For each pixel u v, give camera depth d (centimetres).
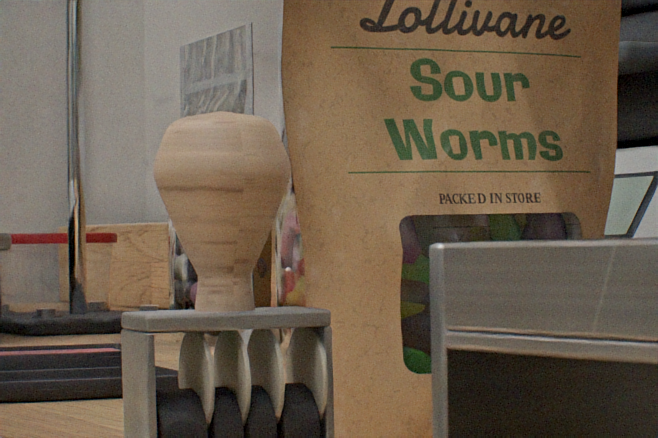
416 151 51.1
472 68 52.6
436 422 26.2
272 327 36.7
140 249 161.3
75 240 122.7
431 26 52.2
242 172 36.1
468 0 52.9
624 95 63.6
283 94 50.6
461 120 52.0
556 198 52.5
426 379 49.4
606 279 22.6
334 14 51.0
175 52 164.0
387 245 49.6
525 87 53.3
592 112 54.8
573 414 27.3
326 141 50.4
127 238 164.1
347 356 50.0
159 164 36.9
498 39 53.3
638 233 57.7
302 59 50.7
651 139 62.8
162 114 166.6
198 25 159.4
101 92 180.9
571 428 27.3
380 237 49.7
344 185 50.2
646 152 60.5
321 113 50.6
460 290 25.6
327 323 37.2
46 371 72.4
